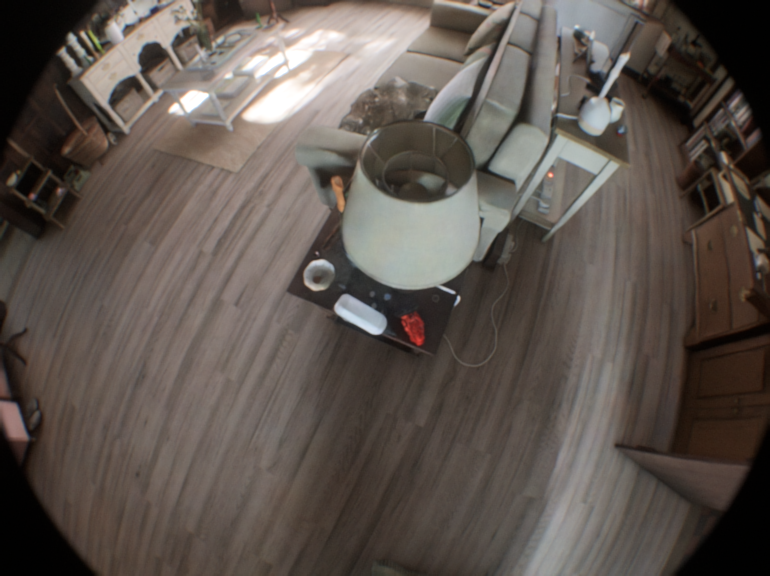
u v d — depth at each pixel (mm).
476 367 1414
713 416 943
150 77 2129
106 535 1040
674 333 1403
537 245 1620
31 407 1254
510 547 1096
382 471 1267
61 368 1427
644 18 1603
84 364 1442
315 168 1185
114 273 1660
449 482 1237
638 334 1420
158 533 1102
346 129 1363
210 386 1410
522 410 1333
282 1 2769
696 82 1781
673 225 1662
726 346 1018
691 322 1416
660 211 1702
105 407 1351
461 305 1519
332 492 1235
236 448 1304
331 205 1543
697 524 931
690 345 1307
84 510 1081
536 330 1461
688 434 1076
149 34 1760
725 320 1053
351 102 2062
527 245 1621
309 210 1734
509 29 1062
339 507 1209
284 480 1254
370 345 1467
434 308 873
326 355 1456
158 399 1381
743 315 914
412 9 2738
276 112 2053
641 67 2145
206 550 1094
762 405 630
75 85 1506
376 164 593
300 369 1436
